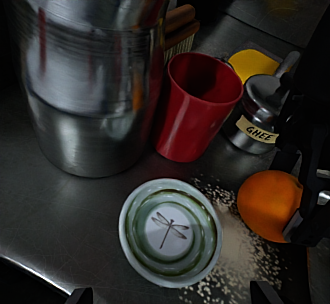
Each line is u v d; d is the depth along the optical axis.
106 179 0.246
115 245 0.210
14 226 0.200
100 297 0.186
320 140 0.161
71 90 0.153
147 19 0.137
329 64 0.134
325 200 0.304
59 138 0.191
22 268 0.186
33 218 0.207
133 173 0.258
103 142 0.193
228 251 0.231
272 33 0.585
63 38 0.133
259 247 0.242
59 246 0.199
